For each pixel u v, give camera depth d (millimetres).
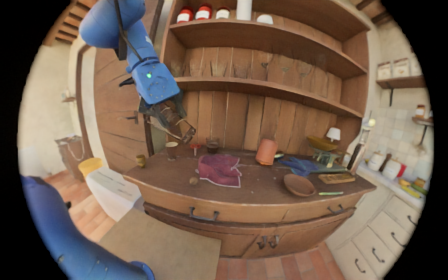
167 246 191
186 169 373
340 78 425
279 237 354
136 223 224
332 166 411
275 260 483
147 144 451
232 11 371
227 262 495
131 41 111
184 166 392
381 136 404
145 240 184
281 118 571
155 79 177
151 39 294
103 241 117
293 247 407
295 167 422
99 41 63
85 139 767
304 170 387
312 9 219
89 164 720
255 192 285
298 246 406
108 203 401
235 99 561
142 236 192
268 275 378
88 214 439
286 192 281
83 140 738
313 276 276
